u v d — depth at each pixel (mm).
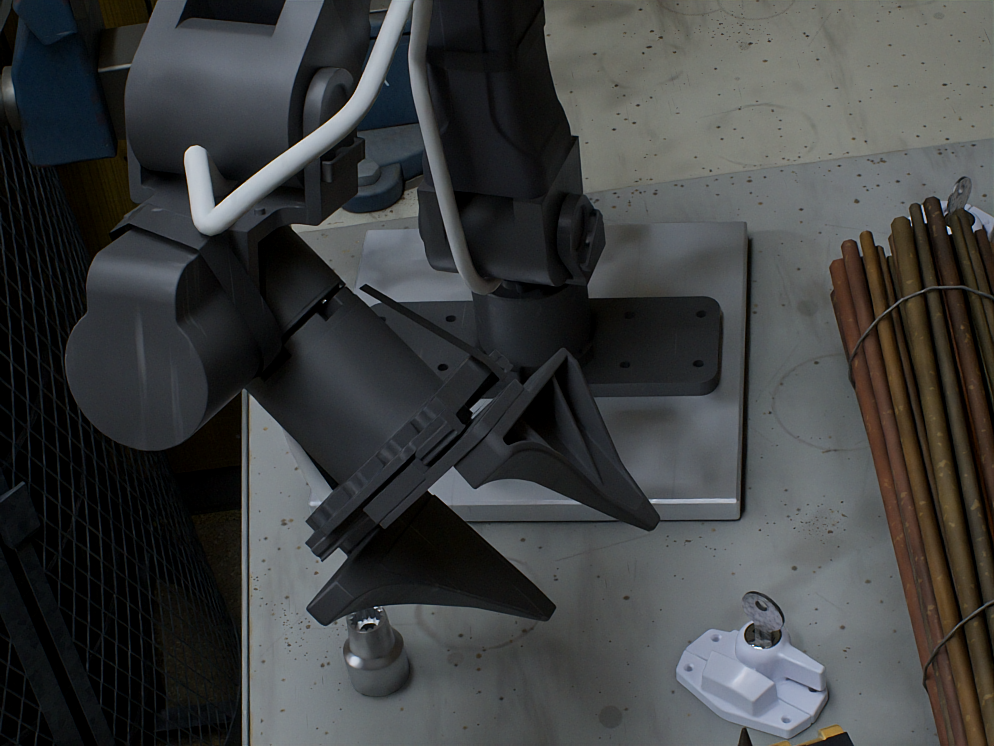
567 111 1467
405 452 839
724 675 1088
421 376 877
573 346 1239
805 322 1293
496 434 828
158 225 814
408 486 842
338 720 1121
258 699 1136
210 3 868
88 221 2261
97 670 2120
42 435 1840
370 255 1352
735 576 1161
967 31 1485
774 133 1428
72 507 2029
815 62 1477
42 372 1959
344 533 864
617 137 1442
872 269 1196
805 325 1291
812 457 1216
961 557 1037
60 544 1892
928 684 1037
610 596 1161
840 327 1230
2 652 1988
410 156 1422
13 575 1958
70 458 1880
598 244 1207
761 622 1088
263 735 1119
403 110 1426
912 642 1117
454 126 1118
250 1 859
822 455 1216
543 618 944
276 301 861
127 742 2045
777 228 1355
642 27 1526
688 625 1141
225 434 2475
